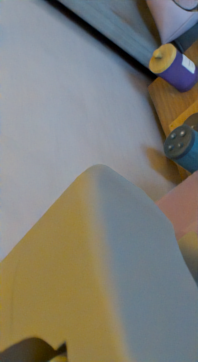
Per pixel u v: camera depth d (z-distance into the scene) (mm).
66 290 90
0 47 986
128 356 71
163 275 98
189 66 1240
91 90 1167
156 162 1164
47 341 86
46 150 863
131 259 93
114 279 84
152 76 1582
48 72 1067
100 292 82
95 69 1272
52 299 93
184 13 1412
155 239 110
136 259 95
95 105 1128
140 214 119
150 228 114
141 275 91
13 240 663
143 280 90
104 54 1395
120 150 1069
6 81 917
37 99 956
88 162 939
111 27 1355
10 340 97
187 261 158
